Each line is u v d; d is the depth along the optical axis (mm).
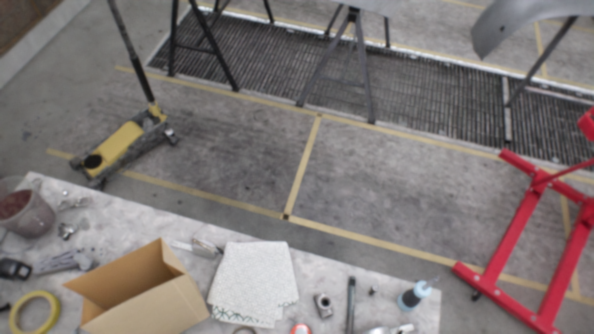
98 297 638
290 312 797
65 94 2340
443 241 1864
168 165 2064
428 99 2422
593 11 1546
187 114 2277
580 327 1647
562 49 2776
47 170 2019
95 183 1900
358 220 1914
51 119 2222
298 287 828
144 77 1821
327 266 857
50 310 780
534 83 2567
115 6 1491
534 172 1967
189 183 2004
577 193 1900
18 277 786
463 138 2247
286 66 2551
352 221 1910
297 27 2798
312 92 2515
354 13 1648
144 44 2633
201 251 828
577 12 1565
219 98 2360
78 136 2156
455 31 2843
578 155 2230
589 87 2549
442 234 1885
